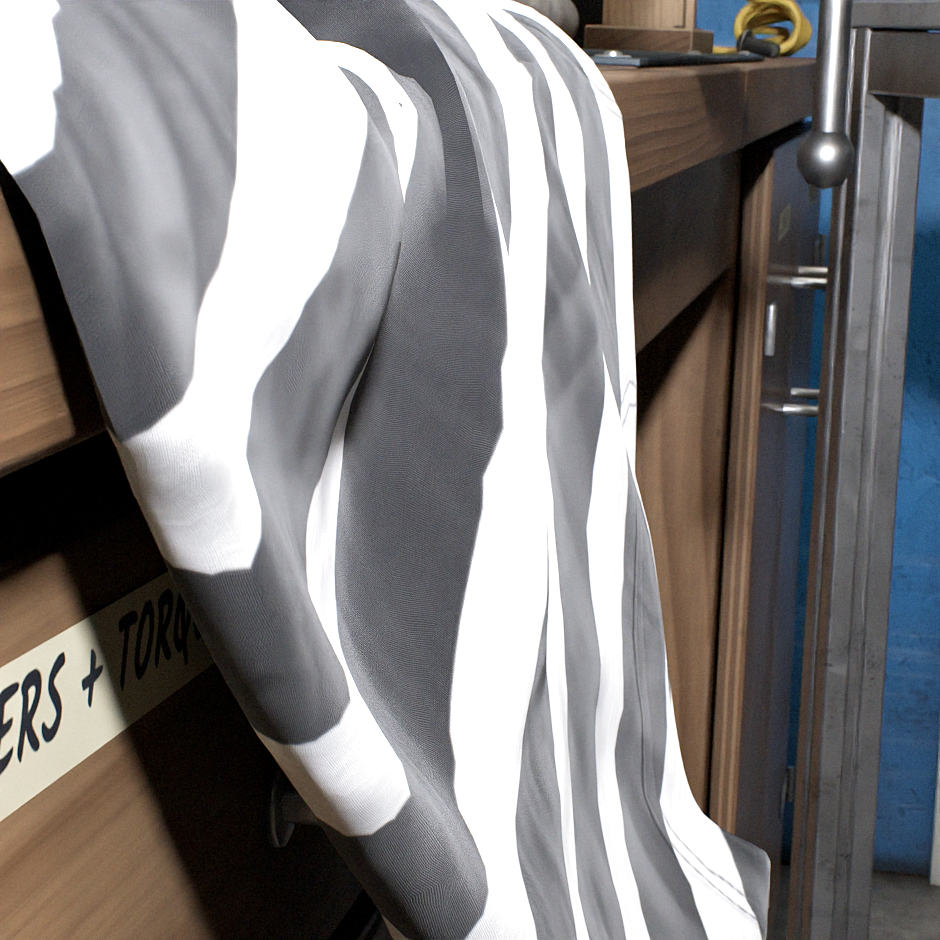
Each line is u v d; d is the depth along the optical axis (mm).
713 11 2711
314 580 364
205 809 393
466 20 552
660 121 861
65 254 267
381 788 347
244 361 324
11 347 269
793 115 1597
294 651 317
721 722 1658
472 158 453
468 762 406
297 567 329
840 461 1531
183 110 315
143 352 280
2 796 303
